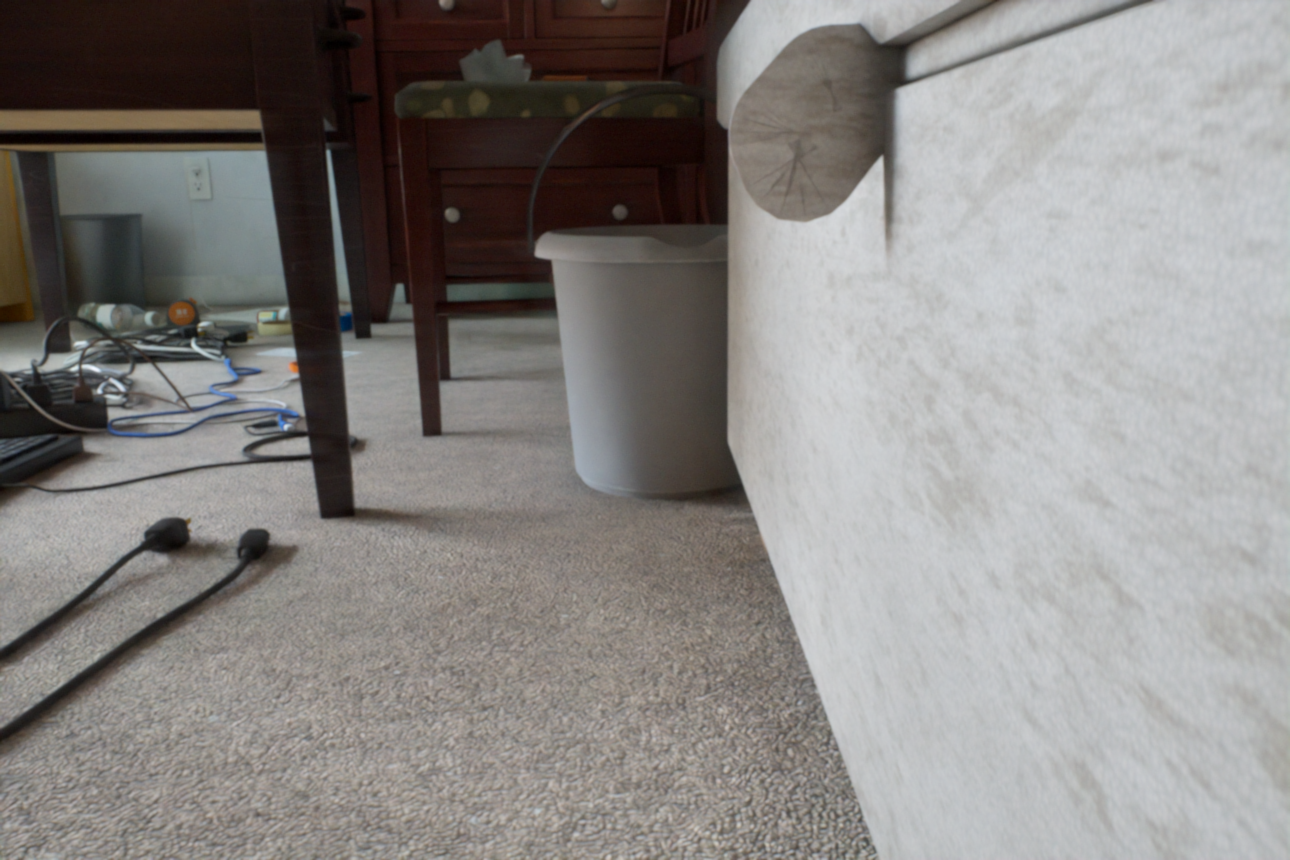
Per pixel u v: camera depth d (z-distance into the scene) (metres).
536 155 1.332
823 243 0.464
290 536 1.001
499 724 0.649
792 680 0.700
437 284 1.734
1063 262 0.205
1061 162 0.205
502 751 0.618
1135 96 0.175
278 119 0.959
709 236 1.243
